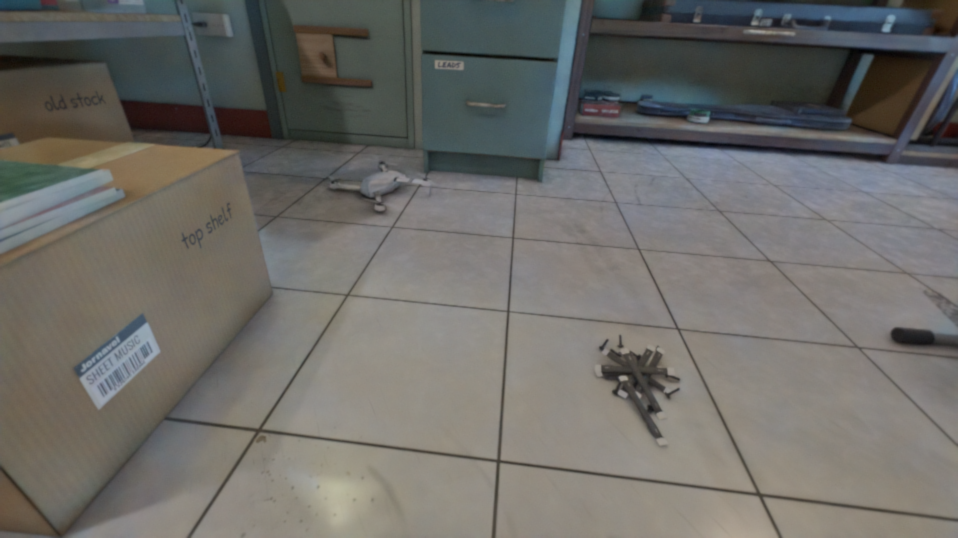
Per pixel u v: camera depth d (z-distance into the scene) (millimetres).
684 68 2198
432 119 1311
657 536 439
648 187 1402
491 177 1417
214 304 612
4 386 352
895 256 1038
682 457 522
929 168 1782
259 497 455
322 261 891
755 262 976
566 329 730
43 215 388
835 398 619
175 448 501
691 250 1015
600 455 519
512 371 637
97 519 428
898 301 859
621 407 586
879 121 1931
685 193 1367
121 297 456
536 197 1274
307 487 467
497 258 936
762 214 1240
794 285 898
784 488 492
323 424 539
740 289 870
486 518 447
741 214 1232
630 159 1689
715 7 1664
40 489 387
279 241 959
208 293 597
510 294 818
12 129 1049
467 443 525
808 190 1453
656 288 859
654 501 472
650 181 1458
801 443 548
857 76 2132
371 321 724
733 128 1827
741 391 623
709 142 2015
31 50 1644
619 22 1661
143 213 477
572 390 609
